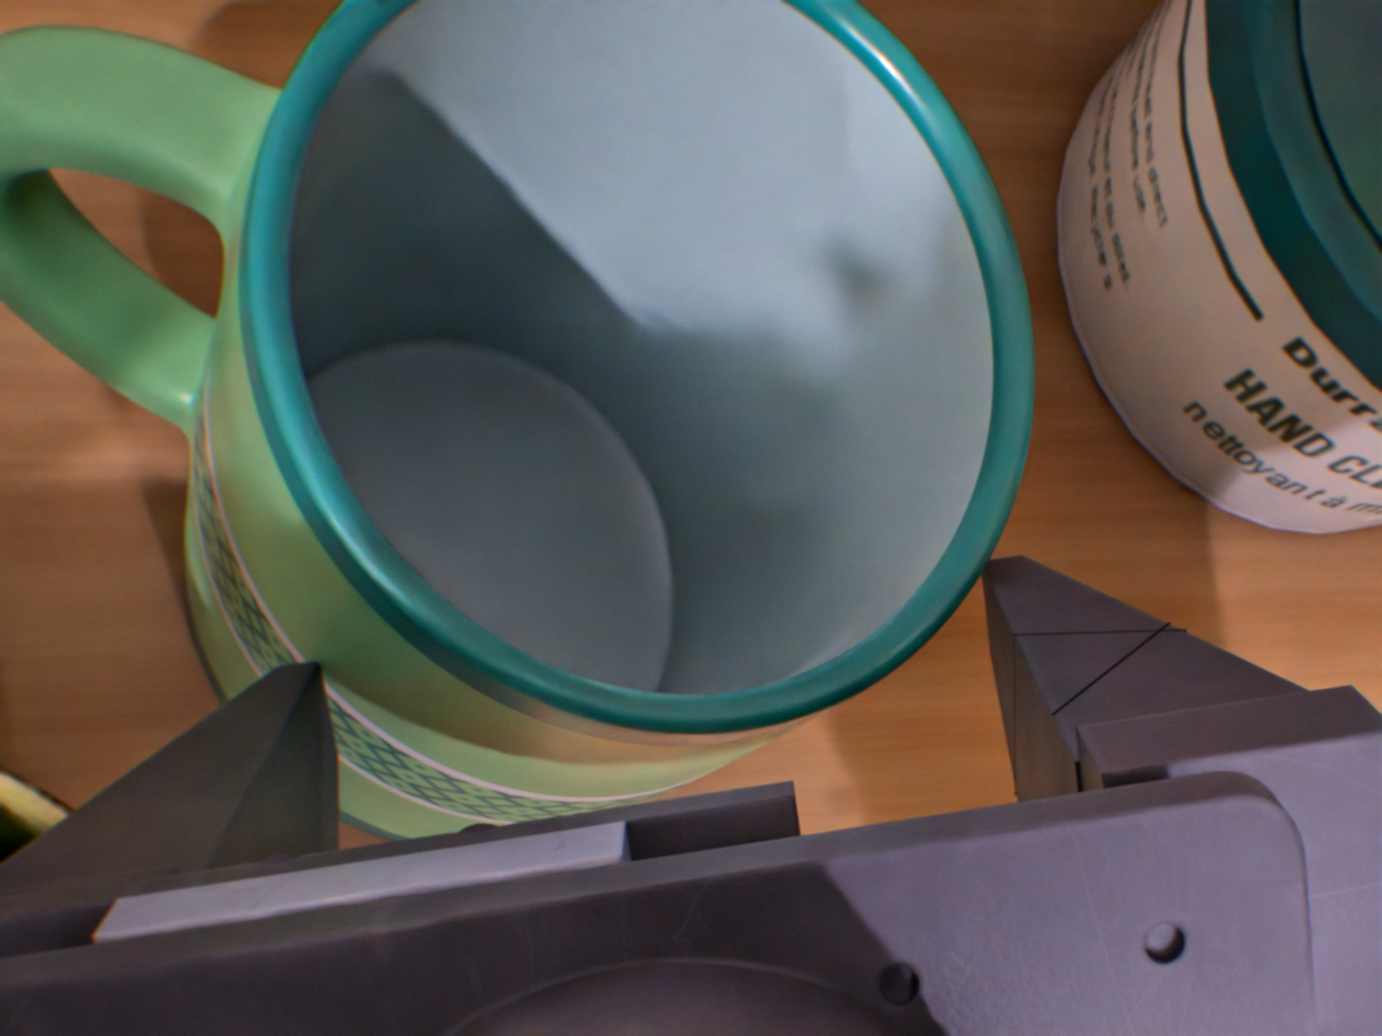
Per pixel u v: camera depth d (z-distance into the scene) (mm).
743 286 320
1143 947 177
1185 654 234
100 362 311
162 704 338
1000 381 275
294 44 362
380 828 335
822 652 282
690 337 337
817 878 173
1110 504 407
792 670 287
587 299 342
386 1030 173
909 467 293
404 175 300
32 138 261
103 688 335
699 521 356
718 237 316
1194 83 357
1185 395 388
